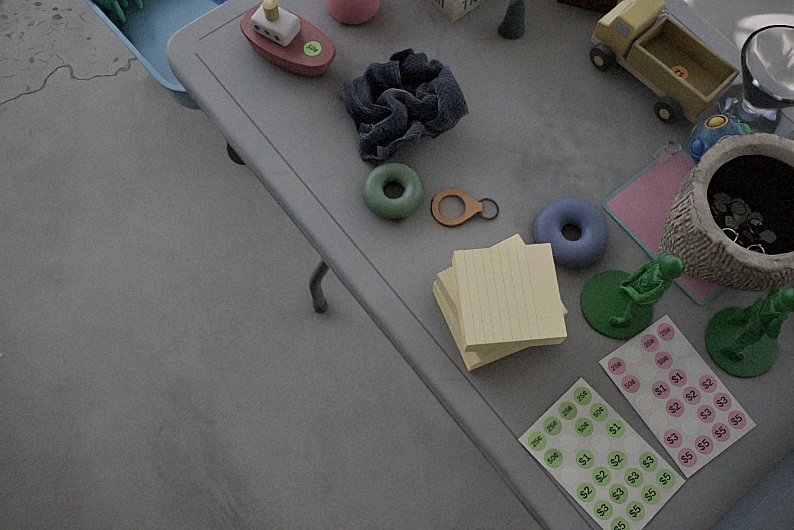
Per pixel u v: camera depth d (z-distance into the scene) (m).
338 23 0.962
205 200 1.685
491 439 0.774
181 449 1.486
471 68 0.940
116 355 1.553
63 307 1.589
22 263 1.624
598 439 0.774
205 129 1.751
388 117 0.860
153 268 1.624
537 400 0.790
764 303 0.721
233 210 1.677
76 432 1.495
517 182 0.883
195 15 1.565
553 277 0.748
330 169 0.885
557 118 0.915
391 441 1.498
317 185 0.877
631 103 0.925
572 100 0.925
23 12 1.866
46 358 1.548
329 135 0.902
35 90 1.784
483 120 0.913
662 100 0.891
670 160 0.893
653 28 0.885
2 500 1.445
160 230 1.657
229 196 1.689
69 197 1.683
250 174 1.710
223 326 1.579
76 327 1.574
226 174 1.709
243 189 1.696
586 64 0.945
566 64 0.944
